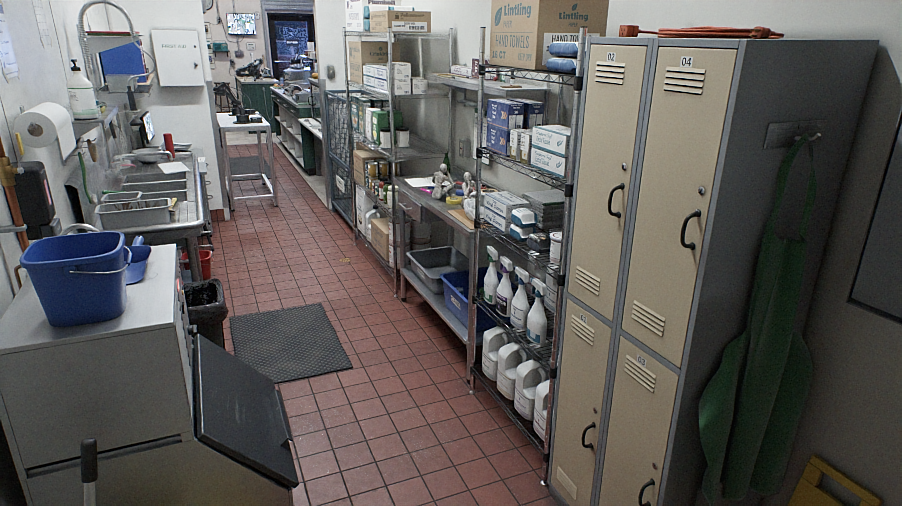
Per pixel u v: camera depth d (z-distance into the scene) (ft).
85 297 4.628
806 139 4.684
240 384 6.681
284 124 29.454
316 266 15.638
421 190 11.698
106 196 9.912
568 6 6.979
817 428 5.835
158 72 16.703
